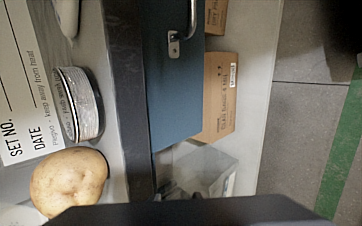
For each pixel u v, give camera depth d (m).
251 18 0.650
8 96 0.177
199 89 0.278
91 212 0.061
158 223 0.051
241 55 0.711
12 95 0.179
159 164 1.231
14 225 0.274
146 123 0.168
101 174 0.173
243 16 0.670
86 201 0.162
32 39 0.182
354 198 0.736
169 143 0.255
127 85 0.146
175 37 0.208
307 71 0.752
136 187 0.176
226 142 0.870
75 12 0.143
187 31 0.192
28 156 0.196
